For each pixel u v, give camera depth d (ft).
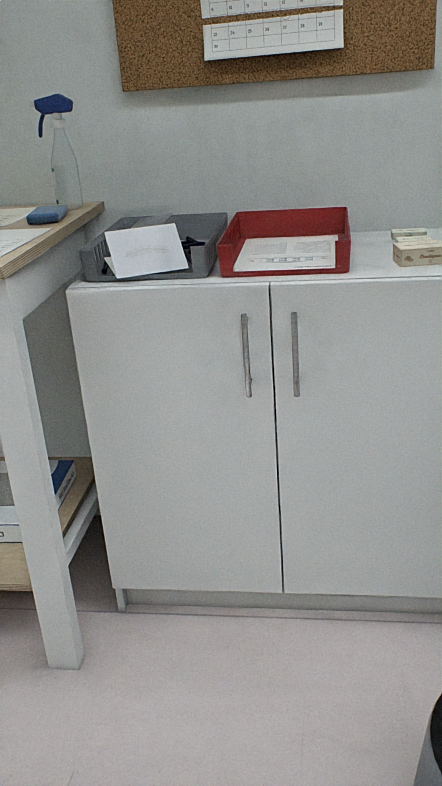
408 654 5.257
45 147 5.842
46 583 5.053
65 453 6.964
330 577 5.425
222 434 5.066
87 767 4.588
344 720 4.775
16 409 4.531
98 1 5.371
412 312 4.553
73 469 6.350
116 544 5.558
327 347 4.715
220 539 5.417
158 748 4.679
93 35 5.467
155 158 5.766
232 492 5.242
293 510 5.236
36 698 5.127
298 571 5.441
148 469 5.256
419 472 4.987
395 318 4.582
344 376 4.780
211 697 5.026
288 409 4.925
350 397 4.833
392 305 4.551
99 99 5.643
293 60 5.294
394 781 4.351
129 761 4.606
